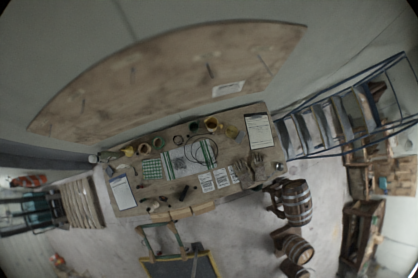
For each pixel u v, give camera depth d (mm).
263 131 1125
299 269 1270
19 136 261
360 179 1509
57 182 1869
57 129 462
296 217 1188
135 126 894
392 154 839
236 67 588
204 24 321
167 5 229
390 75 594
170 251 1745
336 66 714
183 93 698
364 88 906
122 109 624
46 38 104
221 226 1828
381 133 1094
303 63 659
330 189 1884
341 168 1942
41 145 493
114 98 511
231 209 1871
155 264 1623
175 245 1768
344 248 1597
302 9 262
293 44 455
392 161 847
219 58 498
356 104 1575
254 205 1877
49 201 1337
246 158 1095
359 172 1539
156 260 1618
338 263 1516
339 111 1110
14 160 405
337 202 1833
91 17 157
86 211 1695
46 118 339
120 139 1073
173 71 500
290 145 1760
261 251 1738
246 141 1116
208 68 509
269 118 1148
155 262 1631
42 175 989
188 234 1804
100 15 168
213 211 1867
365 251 815
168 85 583
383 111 966
